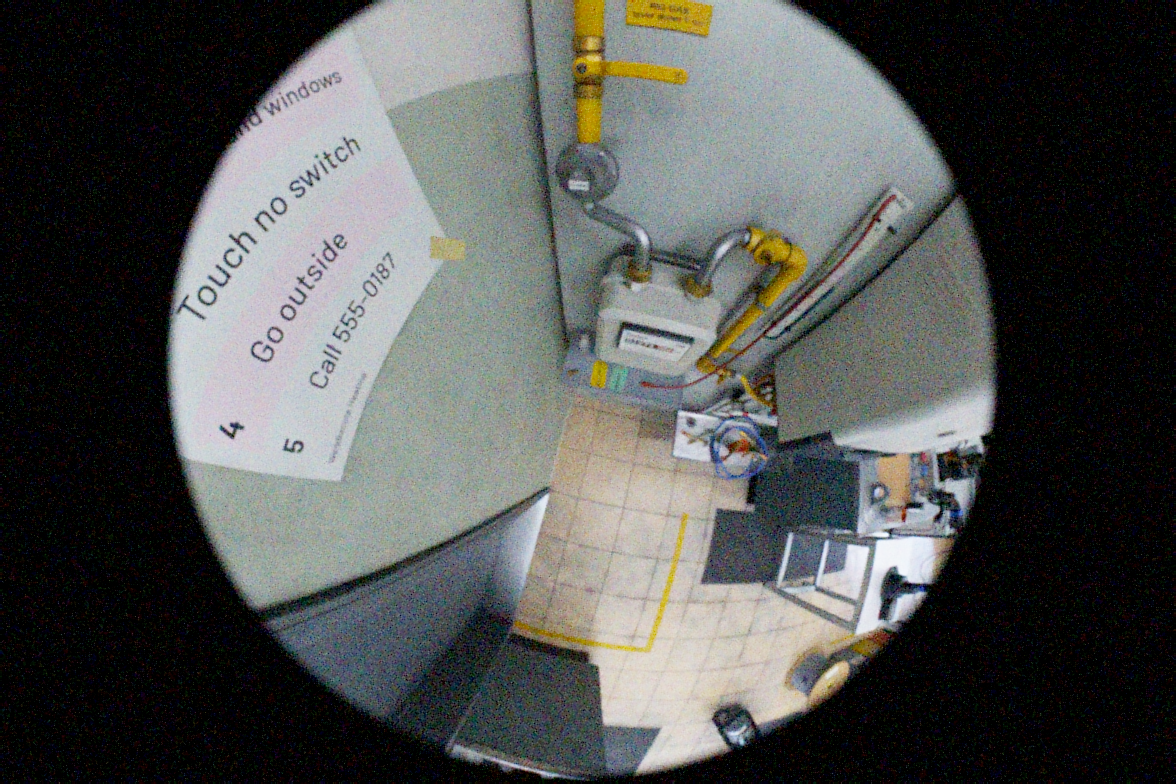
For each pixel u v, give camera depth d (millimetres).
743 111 175
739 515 1249
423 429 229
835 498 639
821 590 756
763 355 640
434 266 195
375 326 146
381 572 149
